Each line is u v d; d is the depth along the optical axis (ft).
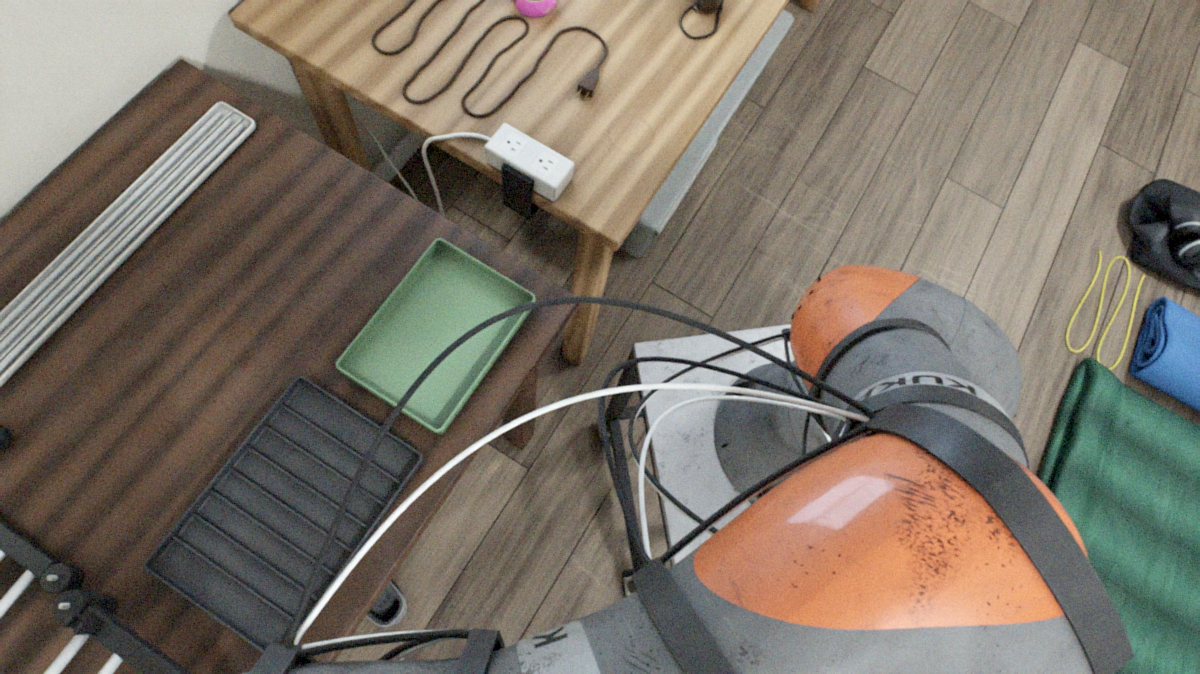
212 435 2.871
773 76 6.883
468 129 3.486
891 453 1.134
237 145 3.316
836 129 6.738
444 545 5.117
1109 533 5.469
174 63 3.542
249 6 3.613
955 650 1.009
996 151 6.838
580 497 5.328
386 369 3.022
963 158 6.769
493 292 3.190
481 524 5.192
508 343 3.128
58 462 2.778
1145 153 7.017
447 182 6.135
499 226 6.038
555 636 1.137
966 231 6.486
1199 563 5.459
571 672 1.043
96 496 2.749
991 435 1.611
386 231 3.256
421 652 4.864
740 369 3.684
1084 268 6.475
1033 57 7.310
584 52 3.717
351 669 1.126
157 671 2.363
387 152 5.841
